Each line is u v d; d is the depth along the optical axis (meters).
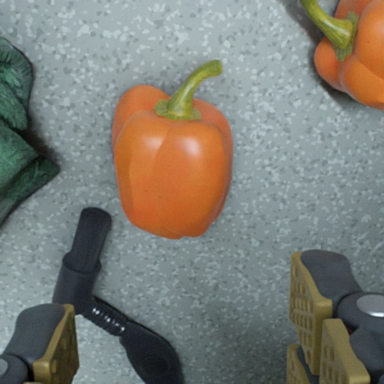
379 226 0.469
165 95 0.379
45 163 0.405
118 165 0.354
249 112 0.411
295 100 0.410
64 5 0.364
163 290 0.476
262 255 0.470
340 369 0.112
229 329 0.503
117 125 0.371
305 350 0.142
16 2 0.360
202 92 0.400
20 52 0.375
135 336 0.473
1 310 0.468
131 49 0.381
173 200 0.352
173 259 0.462
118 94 0.395
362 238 0.472
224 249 0.463
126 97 0.372
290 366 0.158
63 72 0.384
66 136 0.405
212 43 0.385
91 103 0.396
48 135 0.403
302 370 0.152
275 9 0.379
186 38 0.382
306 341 0.137
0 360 0.133
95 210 0.427
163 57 0.386
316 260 0.146
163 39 0.380
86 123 0.402
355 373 0.107
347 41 0.348
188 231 0.371
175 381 0.506
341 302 0.129
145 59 0.385
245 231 0.457
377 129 0.428
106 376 0.513
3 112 0.352
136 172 0.350
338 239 0.470
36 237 0.440
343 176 0.443
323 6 0.381
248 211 0.449
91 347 0.496
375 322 0.121
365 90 0.345
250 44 0.388
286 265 0.477
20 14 0.364
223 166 0.350
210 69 0.350
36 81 0.385
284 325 0.507
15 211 0.428
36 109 0.393
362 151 0.435
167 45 0.383
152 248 0.456
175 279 0.472
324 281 0.137
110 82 0.390
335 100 0.413
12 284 0.457
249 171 0.433
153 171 0.348
